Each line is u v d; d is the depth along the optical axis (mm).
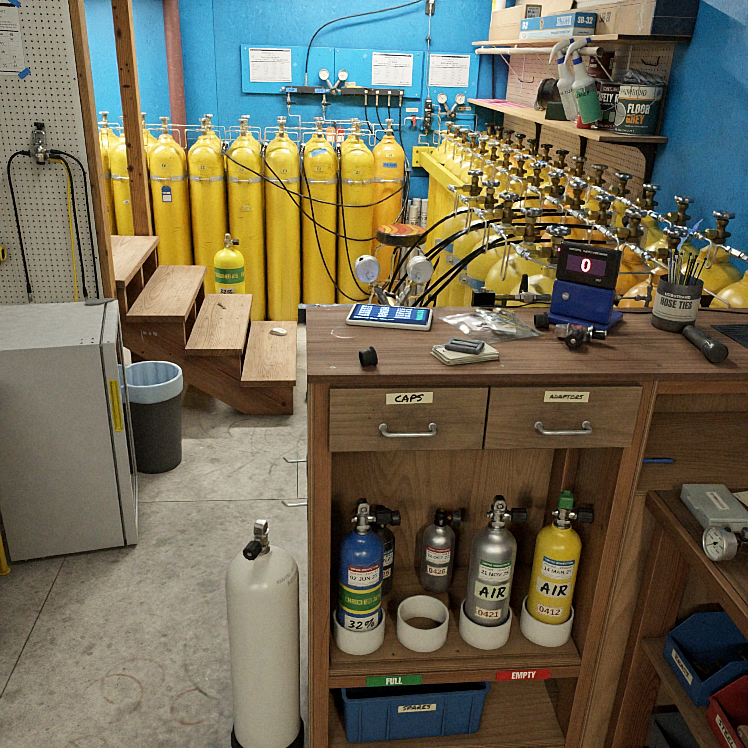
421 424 1509
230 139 4909
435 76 5078
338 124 5170
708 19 2608
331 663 1808
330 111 5130
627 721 1896
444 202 4650
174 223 4785
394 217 5202
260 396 3838
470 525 2124
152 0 4757
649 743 1869
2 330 2553
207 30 4856
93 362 2491
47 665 2276
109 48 4848
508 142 4565
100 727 2075
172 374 3345
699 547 1462
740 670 1559
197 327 3948
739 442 1876
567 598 1833
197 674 2262
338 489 2035
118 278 3516
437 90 5118
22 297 3384
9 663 2278
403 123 5206
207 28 4851
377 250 4914
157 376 3376
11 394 2456
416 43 5001
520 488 2087
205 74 4963
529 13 3912
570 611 1912
